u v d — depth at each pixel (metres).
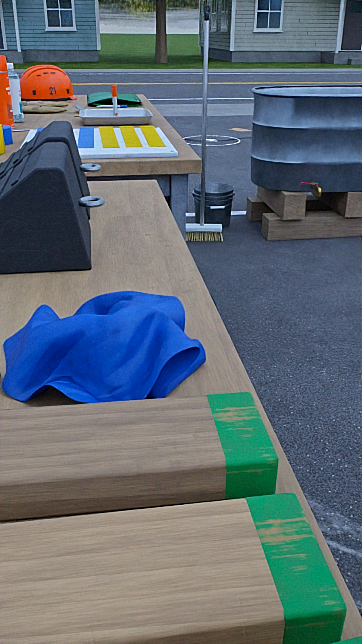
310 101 3.241
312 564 0.331
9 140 1.743
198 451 0.419
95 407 0.467
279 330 2.509
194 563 0.331
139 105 2.684
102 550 0.339
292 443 1.821
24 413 0.459
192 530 0.353
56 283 0.791
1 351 0.623
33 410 0.463
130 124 2.110
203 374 0.584
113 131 1.898
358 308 2.714
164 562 0.331
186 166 1.568
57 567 0.328
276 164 3.441
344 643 0.240
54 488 0.398
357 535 1.490
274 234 3.568
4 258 0.807
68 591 0.314
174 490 0.413
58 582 0.319
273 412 1.969
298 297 2.822
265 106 3.357
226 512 0.366
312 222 3.570
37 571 0.325
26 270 0.820
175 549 0.340
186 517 0.362
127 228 1.014
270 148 3.423
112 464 0.406
